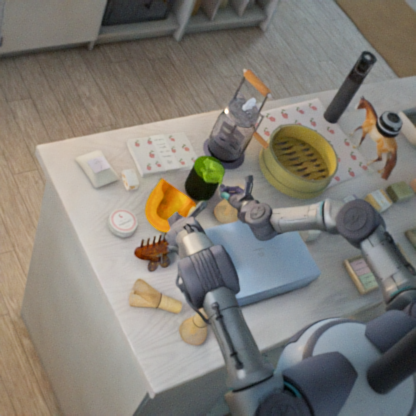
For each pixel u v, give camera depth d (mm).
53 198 1735
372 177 2018
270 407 1003
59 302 1896
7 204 2543
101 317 1639
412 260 1876
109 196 1678
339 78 3635
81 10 2898
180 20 3320
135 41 3293
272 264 1632
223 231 1643
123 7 3109
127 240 1621
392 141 1947
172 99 3140
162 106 3093
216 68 3362
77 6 2867
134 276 1570
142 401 1559
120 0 3063
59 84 2976
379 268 1291
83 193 1658
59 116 2870
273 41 3640
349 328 1148
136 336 1485
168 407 1741
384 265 1288
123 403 1655
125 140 1797
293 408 1015
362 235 1319
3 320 2277
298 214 1424
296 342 1149
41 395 2172
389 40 4012
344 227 1343
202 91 3234
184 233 1239
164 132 1857
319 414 1027
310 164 1931
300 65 3591
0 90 2851
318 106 2127
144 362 1456
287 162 1907
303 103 2112
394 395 1084
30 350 2248
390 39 4022
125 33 3185
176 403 1747
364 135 2019
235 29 3596
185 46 3387
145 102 3075
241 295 1554
